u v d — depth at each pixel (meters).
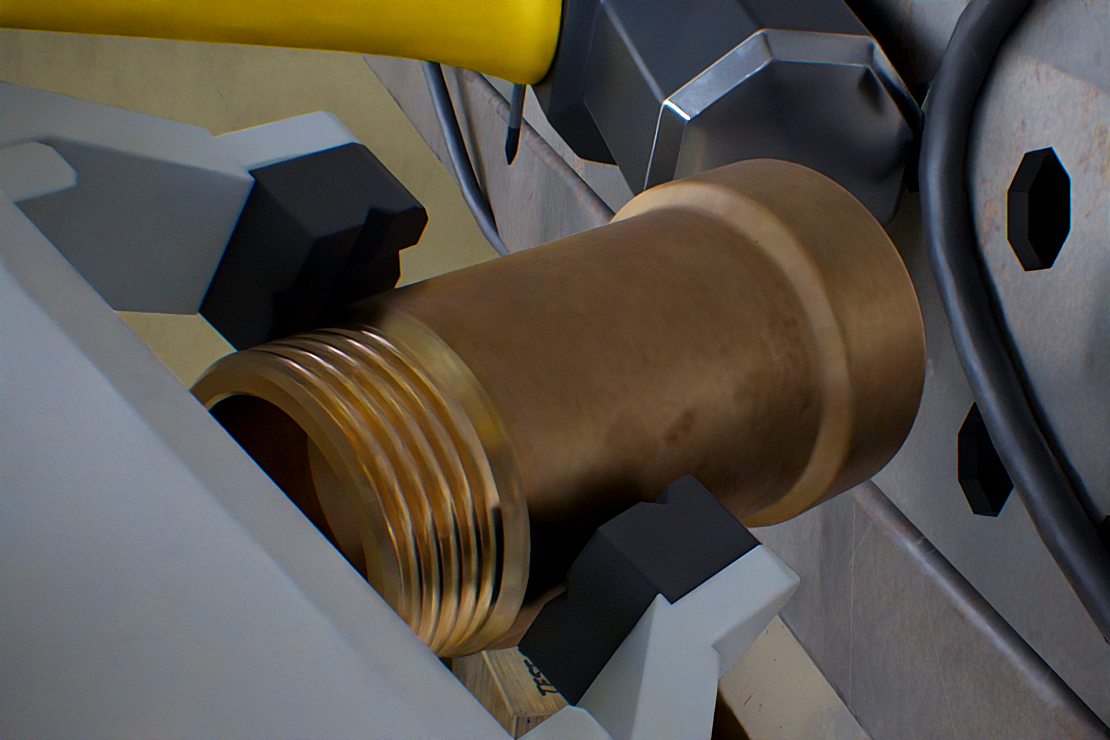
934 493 0.297
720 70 0.271
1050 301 0.263
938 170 0.282
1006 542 0.275
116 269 0.170
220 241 0.172
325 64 2.834
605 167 0.459
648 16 0.289
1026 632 0.270
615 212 0.451
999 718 0.276
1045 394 0.265
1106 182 0.250
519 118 0.485
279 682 0.119
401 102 0.692
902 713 0.307
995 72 0.278
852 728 2.320
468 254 3.039
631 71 0.286
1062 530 0.248
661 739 0.143
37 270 0.135
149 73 2.751
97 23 0.288
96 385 0.129
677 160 0.275
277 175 0.170
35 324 0.130
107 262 0.169
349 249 0.174
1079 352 0.256
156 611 0.119
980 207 0.282
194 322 2.927
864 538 0.320
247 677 0.118
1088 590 0.241
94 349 0.132
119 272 0.171
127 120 0.164
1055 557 0.249
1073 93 0.257
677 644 0.153
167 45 2.743
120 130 0.162
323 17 0.296
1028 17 0.269
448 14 0.301
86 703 0.112
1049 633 0.264
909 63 0.304
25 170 0.152
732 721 2.705
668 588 0.158
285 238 0.169
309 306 0.177
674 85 0.273
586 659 0.164
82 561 0.119
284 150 0.173
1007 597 0.275
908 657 0.304
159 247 0.170
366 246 0.178
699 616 0.157
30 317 0.130
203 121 2.806
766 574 0.165
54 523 0.119
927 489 0.299
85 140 0.158
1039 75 0.266
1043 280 0.265
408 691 0.124
